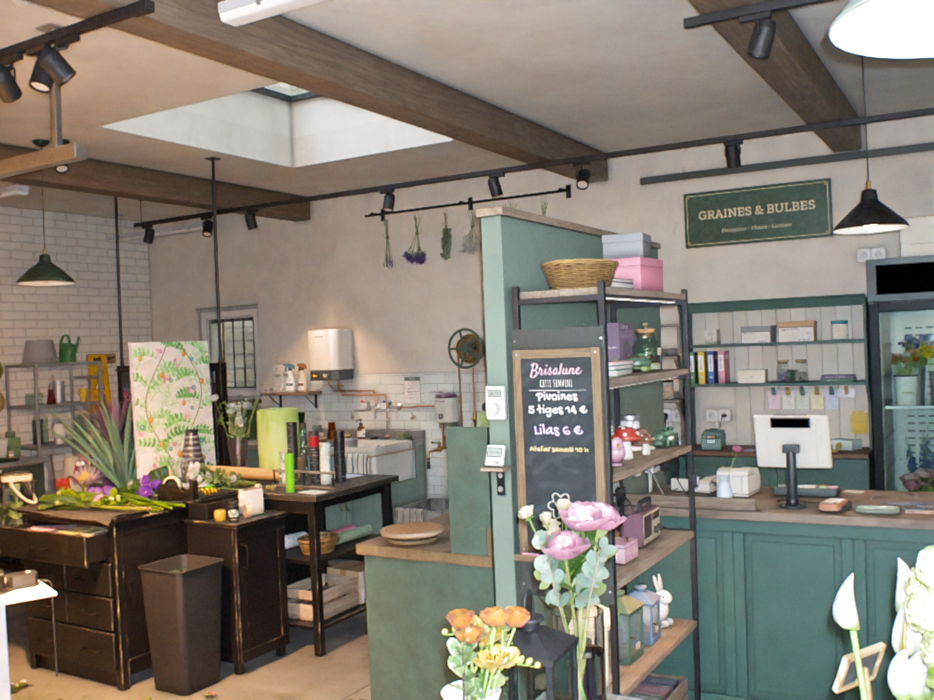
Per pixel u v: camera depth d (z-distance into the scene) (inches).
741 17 126.10
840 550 143.28
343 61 157.80
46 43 125.12
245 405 238.89
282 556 196.51
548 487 123.36
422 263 288.57
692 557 152.08
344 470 213.82
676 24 155.90
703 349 250.55
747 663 150.82
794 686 147.00
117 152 235.61
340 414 314.14
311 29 150.63
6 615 234.72
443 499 292.81
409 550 136.18
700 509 153.41
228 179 279.79
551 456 123.03
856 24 58.40
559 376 122.15
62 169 219.87
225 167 261.48
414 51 165.35
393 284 302.38
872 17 58.75
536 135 223.53
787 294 240.29
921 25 60.08
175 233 322.50
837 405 233.37
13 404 308.17
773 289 242.05
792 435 152.38
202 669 178.20
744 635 150.64
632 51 170.09
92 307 337.12
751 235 244.02
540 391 123.60
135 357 224.33
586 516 73.39
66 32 122.32
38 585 149.00
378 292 305.46
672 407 256.59
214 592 180.83
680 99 206.19
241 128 248.16
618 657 120.72
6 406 304.69
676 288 255.17
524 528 125.14
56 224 324.83
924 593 50.90
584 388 120.42
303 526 223.88
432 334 295.35
